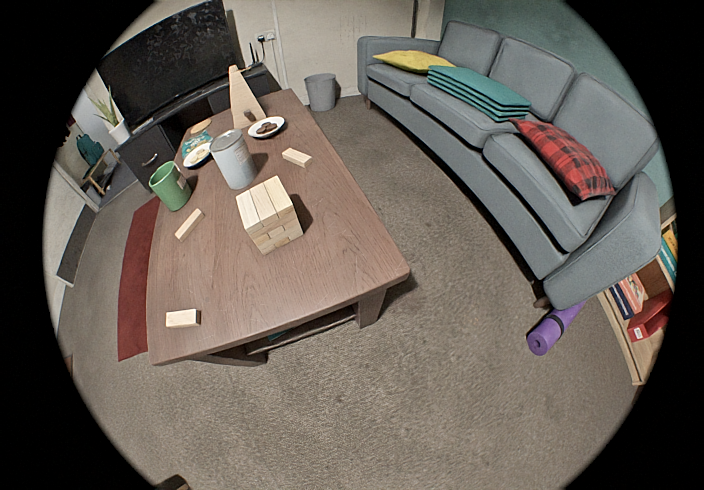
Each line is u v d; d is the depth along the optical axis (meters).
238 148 0.347
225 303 0.290
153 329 0.252
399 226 0.899
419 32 1.211
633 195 0.269
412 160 1.127
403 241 0.862
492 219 0.924
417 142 1.226
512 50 0.629
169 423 0.428
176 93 0.821
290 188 0.409
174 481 0.281
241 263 0.326
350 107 1.493
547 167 0.495
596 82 0.357
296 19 0.914
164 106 0.867
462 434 0.477
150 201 1.043
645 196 0.241
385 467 0.434
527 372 0.561
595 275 0.356
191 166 0.451
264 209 0.286
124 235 0.904
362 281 0.313
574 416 0.405
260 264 0.326
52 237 0.492
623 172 0.402
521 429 0.443
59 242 0.562
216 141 0.346
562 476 0.262
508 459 0.386
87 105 0.852
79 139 0.784
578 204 0.421
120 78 0.482
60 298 0.564
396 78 0.888
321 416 0.535
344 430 0.511
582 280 0.404
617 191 0.504
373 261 0.329
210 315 0.278
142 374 0.510
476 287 0.756
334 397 0.572
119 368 0.490
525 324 0.662
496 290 0.745
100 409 0.333
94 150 1.003
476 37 0.765
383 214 0.931
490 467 0.384
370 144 1.202
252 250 0.339
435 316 0.707
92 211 0.977
